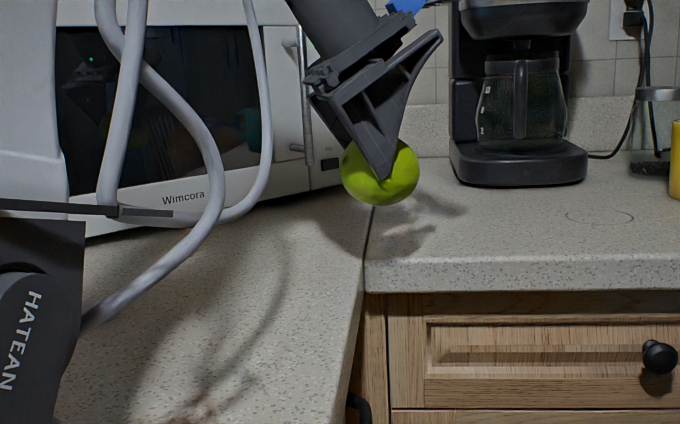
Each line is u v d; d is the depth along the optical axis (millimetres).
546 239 660
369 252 644
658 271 604
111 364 429
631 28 1127
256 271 602
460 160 933
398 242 673
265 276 587
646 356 630
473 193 887
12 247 205
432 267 618
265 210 844
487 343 669
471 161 909
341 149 906
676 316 646
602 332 662
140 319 502
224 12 753
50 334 212
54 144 228
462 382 681
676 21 1123
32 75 222
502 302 655
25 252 211
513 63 885
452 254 625
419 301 660
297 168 860
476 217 759
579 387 673
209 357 432
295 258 635
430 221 751
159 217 274
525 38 887
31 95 221
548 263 609
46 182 219
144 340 464
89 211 228
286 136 840
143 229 775
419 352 676
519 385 678
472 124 1047
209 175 285
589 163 1069
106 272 620
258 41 463
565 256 609
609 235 665
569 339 663
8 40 212
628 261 603
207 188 776
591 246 631
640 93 908
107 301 259
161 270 271
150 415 365
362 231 722
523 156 897
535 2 825
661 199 805
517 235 679
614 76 1155
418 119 1186
